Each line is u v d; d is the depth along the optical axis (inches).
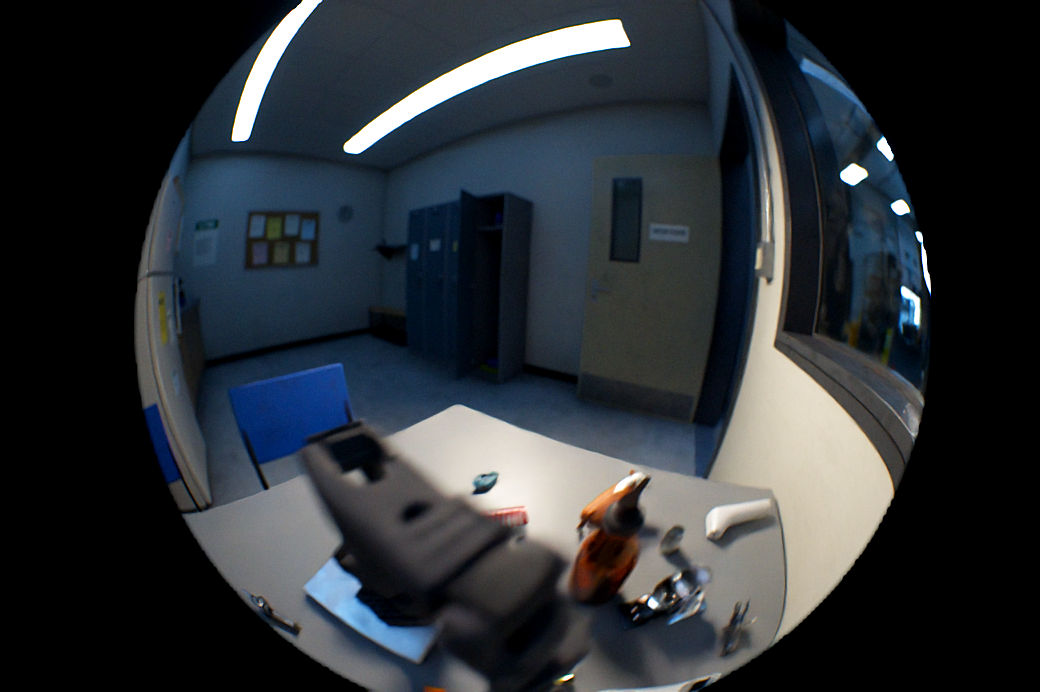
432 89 70.63
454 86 70.33
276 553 6.39
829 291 16.80
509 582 2.57
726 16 12.22
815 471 9.33
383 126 91.83
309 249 120.48
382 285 169.65
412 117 92.42
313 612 4.17
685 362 75.03
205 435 33.29
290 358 104.75
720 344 69.92
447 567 2.60
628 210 88.06
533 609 2.52
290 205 103.13
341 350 126.69
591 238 85.38
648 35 39.85
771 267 24.86
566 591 3.38
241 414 16.95
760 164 25.91
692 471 54.32
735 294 66.13
